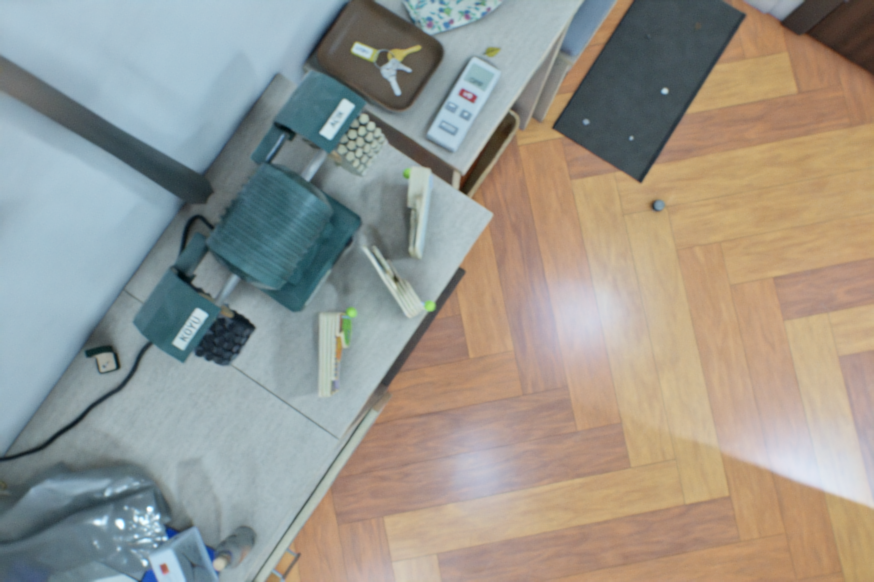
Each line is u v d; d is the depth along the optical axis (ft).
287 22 2.853
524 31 3.250
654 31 5.997
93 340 2.960
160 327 2.317
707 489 5.707
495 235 5.888
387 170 3.005
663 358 5.794
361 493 5.733
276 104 3.032
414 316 2.954
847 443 5.725
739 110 5.952
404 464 5.749
